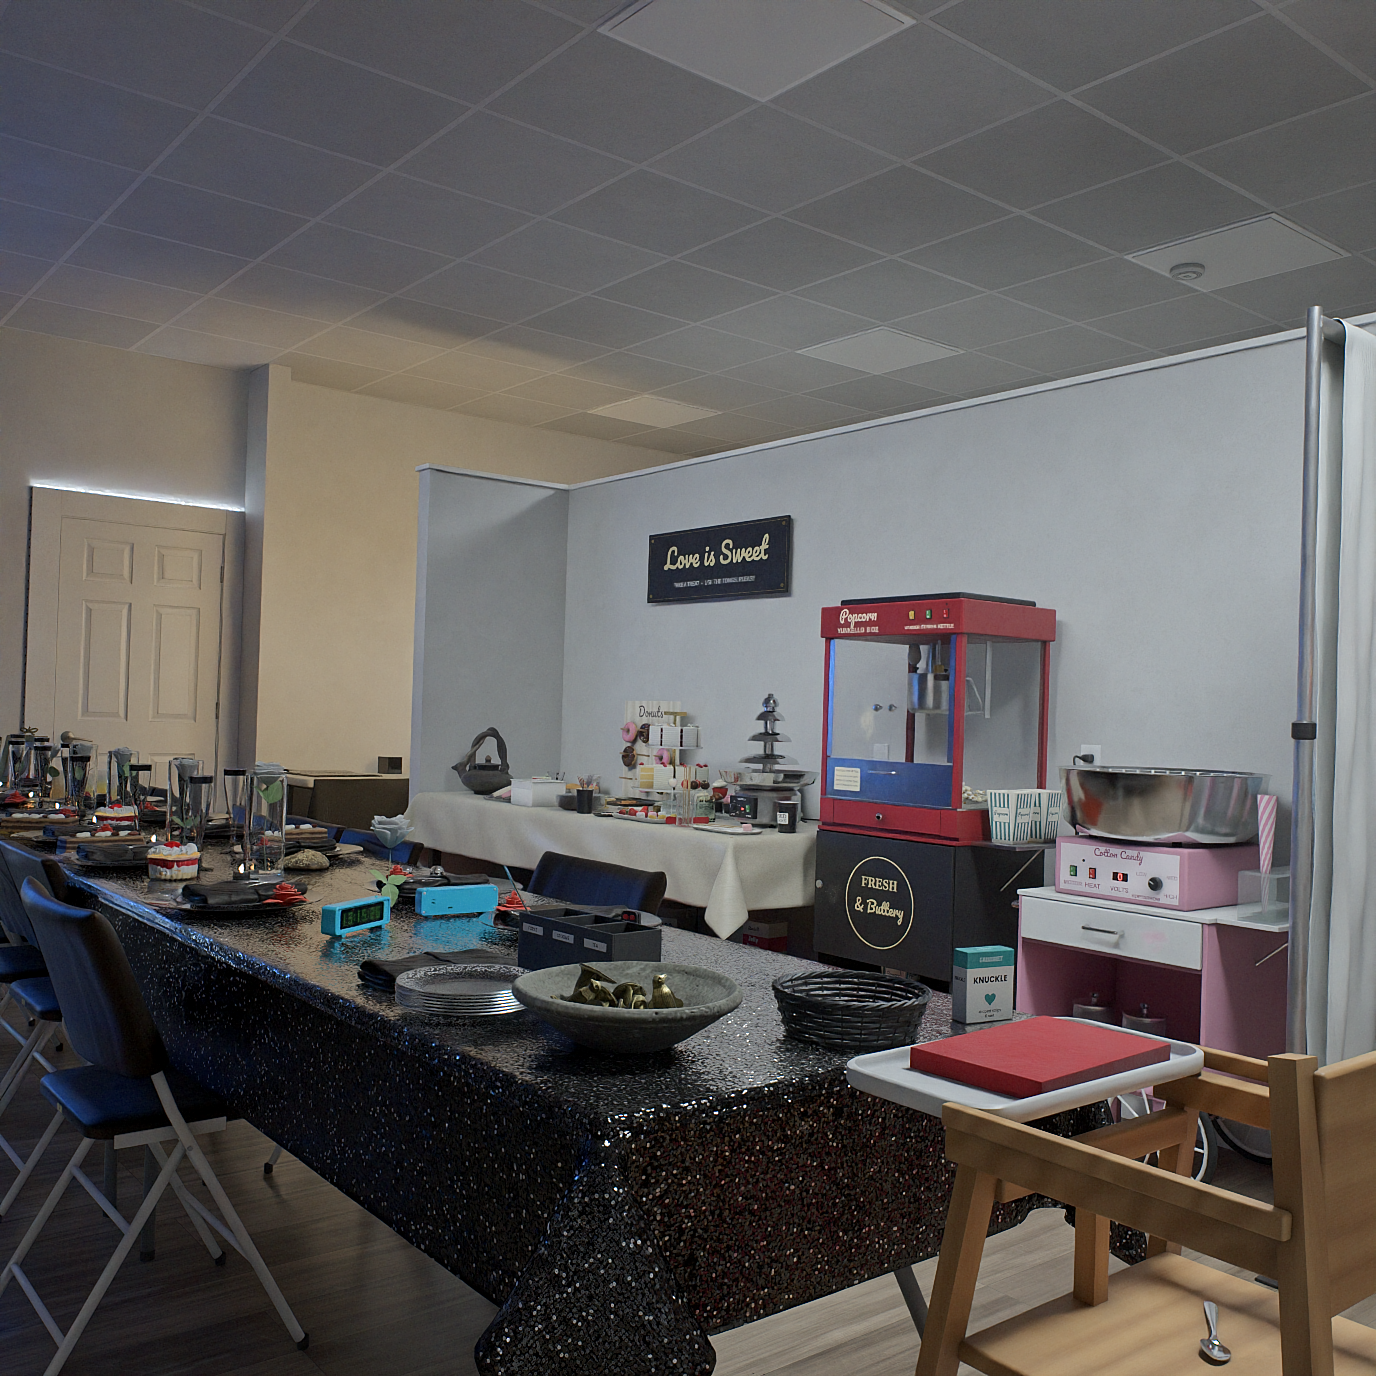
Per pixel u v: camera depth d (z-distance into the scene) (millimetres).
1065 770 3377
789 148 4107
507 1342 1234
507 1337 1236
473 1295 2515
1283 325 5744
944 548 4394
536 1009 1474
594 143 4114
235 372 7106
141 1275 2557
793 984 1711
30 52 3641
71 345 6583
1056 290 5373
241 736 7077
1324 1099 970
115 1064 2135
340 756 7511
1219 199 4399
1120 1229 1711
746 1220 1385
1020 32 3375
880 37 3406
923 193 4425
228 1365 2222
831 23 3336
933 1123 1574
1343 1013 2733
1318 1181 965
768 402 7449
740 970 2032
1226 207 4465
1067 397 4027
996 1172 1169
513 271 5345
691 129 3994
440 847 5484
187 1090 2303
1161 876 3184
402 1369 2227
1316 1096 973
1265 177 4213
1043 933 3391
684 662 5485
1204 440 3664
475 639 5913
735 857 4040
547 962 1824
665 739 4978
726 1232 1368
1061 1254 2795
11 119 4071
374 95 3835
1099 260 5011
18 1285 2498
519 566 6055
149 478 6828
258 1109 1969
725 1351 2325
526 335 6258
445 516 5811
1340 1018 2731
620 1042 1479
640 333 6167
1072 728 3976
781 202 4541
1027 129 3925
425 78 3721
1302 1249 945
